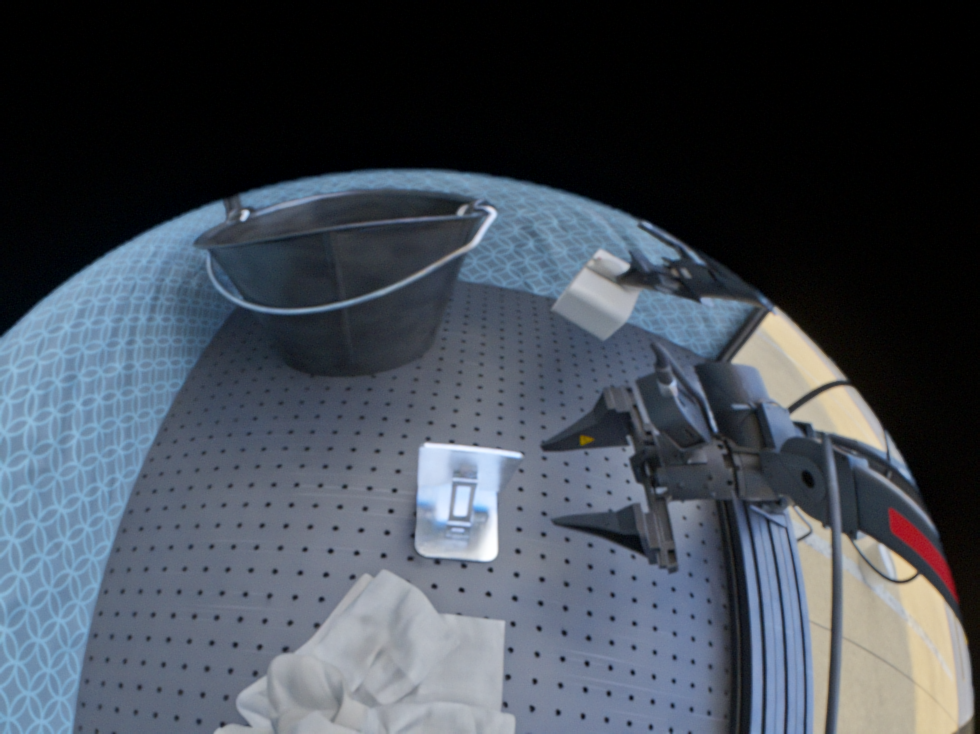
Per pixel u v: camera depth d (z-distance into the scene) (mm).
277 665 361
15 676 296
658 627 405
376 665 398
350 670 395
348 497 408
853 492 120
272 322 311
